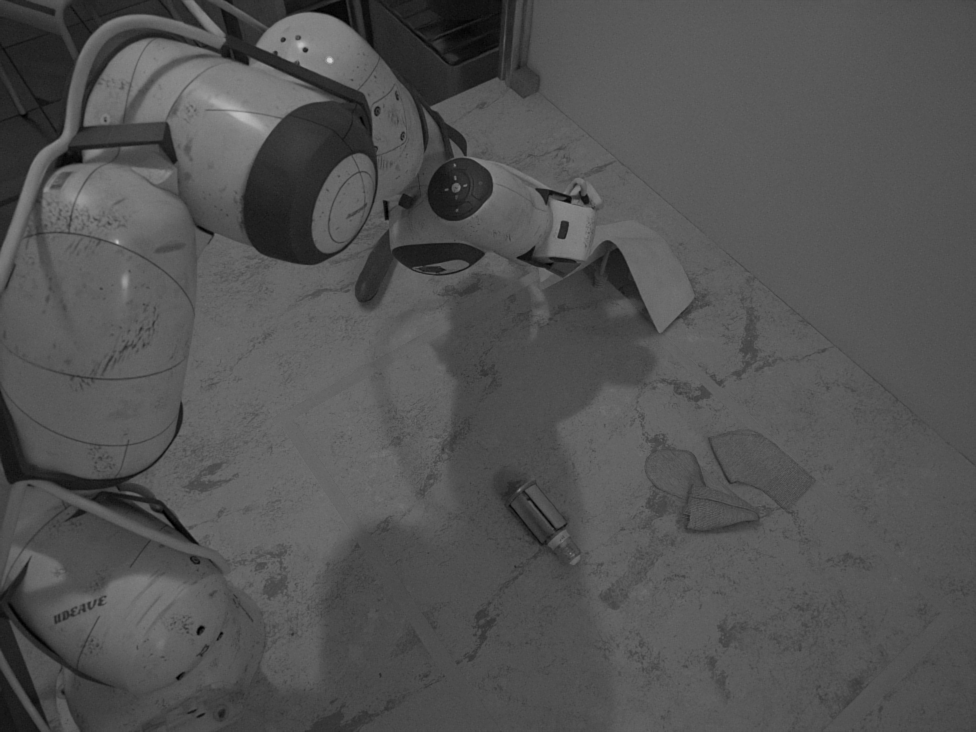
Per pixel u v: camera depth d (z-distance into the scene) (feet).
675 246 3.851
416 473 3.101
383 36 7.822
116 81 1.460
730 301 3.664
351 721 2.581
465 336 3.492
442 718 2.596
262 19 6.034
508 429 3.230
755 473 3.134
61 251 1.276
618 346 3.491
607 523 3.010
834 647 2.775
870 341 3.346
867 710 2.658
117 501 1.758
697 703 2.652
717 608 2.839
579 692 2.658
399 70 7.928
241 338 3.441
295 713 2.588
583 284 3.690
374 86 1.738
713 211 3.765
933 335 3.058
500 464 3.137
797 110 3.059
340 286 3.629
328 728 2.566
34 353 1.342
